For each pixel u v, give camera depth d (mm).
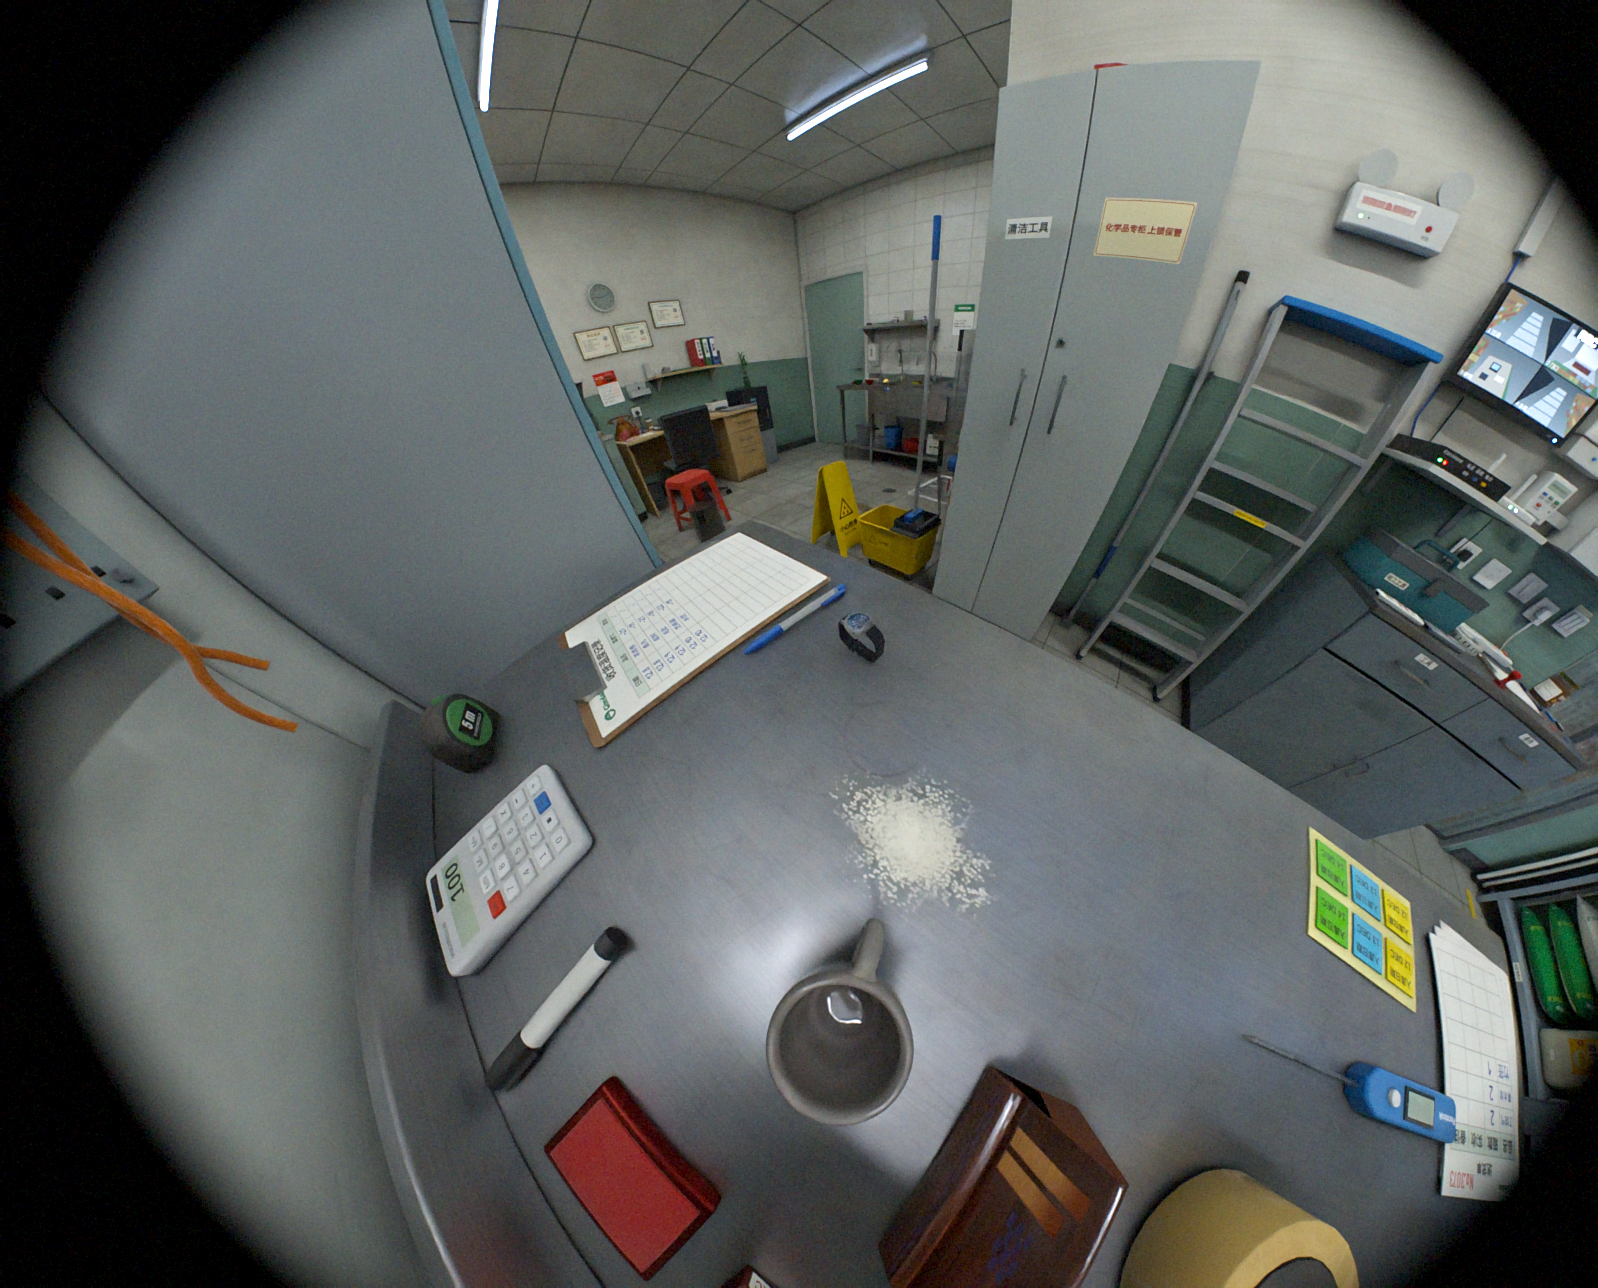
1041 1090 81
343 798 113
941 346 2374
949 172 1228
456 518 228
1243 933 105
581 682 260
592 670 274
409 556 201
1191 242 263
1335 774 520
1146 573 1060
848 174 1411
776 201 1742
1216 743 841
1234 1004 81
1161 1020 90
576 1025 99
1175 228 262
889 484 2780
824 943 143
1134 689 1164
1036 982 119
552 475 293
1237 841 144
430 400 157
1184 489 790
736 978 129
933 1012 116
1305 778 610
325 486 112
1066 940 131
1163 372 470
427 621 239
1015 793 195
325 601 141
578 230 1116
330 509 123
